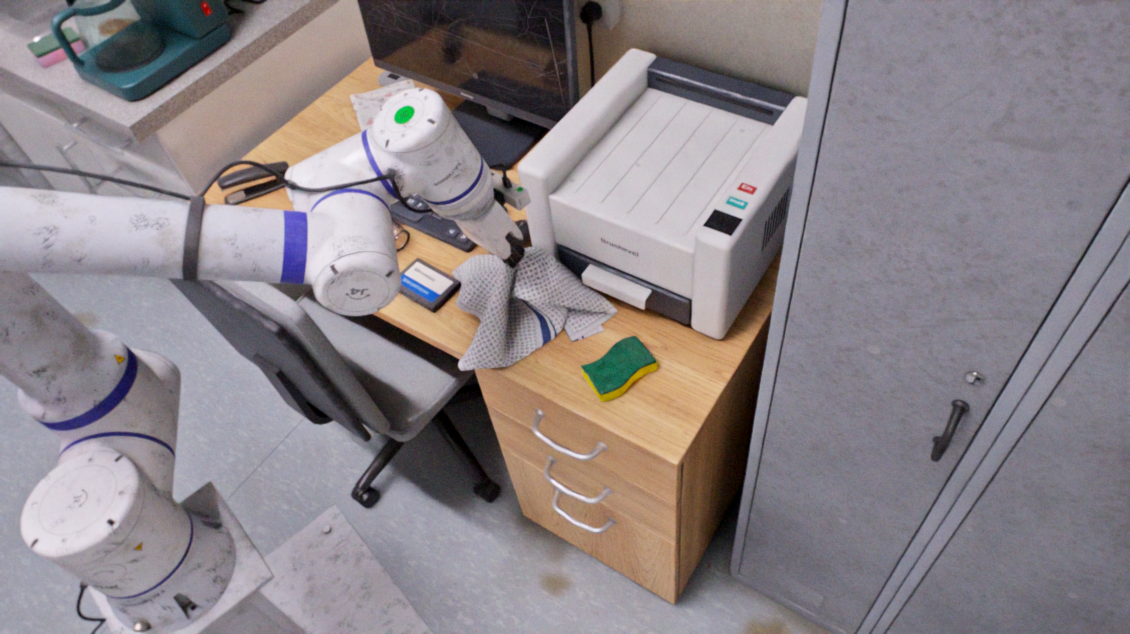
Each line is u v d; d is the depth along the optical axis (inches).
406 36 61.87
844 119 30.02
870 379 39.94
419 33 60.80
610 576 71.29
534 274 50.82
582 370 50.21
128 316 95.88
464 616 70.08
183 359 91.00
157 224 33.13
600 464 54.91
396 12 60.70
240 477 80.69
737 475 70.50
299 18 69.12
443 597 71.29
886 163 30.36
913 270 33.36
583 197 50.08
